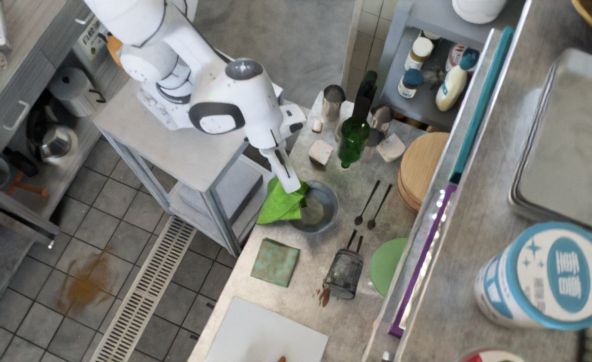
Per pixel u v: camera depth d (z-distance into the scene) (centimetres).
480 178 61.0
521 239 46.5
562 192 57.3
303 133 145.3
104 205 227.4
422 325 55.6
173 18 87.2
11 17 162.4
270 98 97.6
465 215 59.5
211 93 96.3
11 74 156.0
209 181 136.7
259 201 212.7
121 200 228.2
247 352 125.0
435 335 55.3
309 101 244.2
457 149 91.6
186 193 202.8
